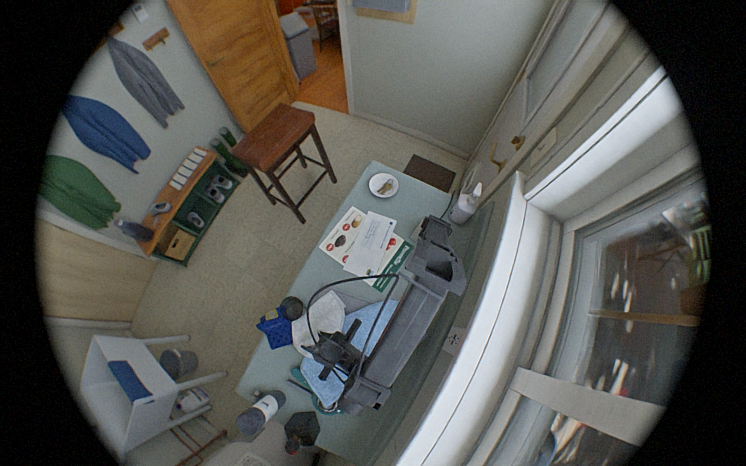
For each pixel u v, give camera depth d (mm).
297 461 857
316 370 570
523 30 734
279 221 1714
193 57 1026
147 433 572
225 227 1701
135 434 488
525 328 342
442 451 273
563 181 323
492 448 235
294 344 575
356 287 665
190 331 1402
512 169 581
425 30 1025
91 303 928
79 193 657
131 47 577
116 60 537
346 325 592
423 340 612
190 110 1278
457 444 276
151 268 1509
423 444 279
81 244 791
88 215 738
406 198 764
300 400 549
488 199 765
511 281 371
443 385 319
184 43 892
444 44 1062
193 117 1339
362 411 352
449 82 1311
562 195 350
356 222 733
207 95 1343
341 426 524
